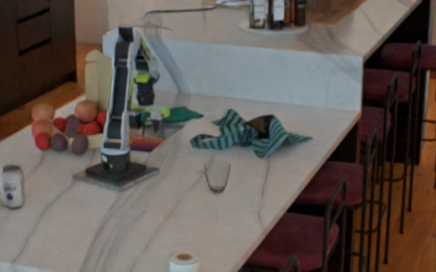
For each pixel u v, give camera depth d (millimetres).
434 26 7711
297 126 3819
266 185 3227
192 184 3233
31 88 7046
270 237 3352
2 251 2739
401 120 5846
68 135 3558
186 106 4065
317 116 3942
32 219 2953
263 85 4131
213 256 2719
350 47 4108
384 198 5438
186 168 3375
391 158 4500
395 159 5977
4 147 3573
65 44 7445
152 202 3086
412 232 5003
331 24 4536
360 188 3834
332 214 4223
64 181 3253
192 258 2582
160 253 2735
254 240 2820
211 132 3745
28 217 2968
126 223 2930
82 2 8812
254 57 4109
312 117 3929
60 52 7386
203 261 2689
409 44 5596
